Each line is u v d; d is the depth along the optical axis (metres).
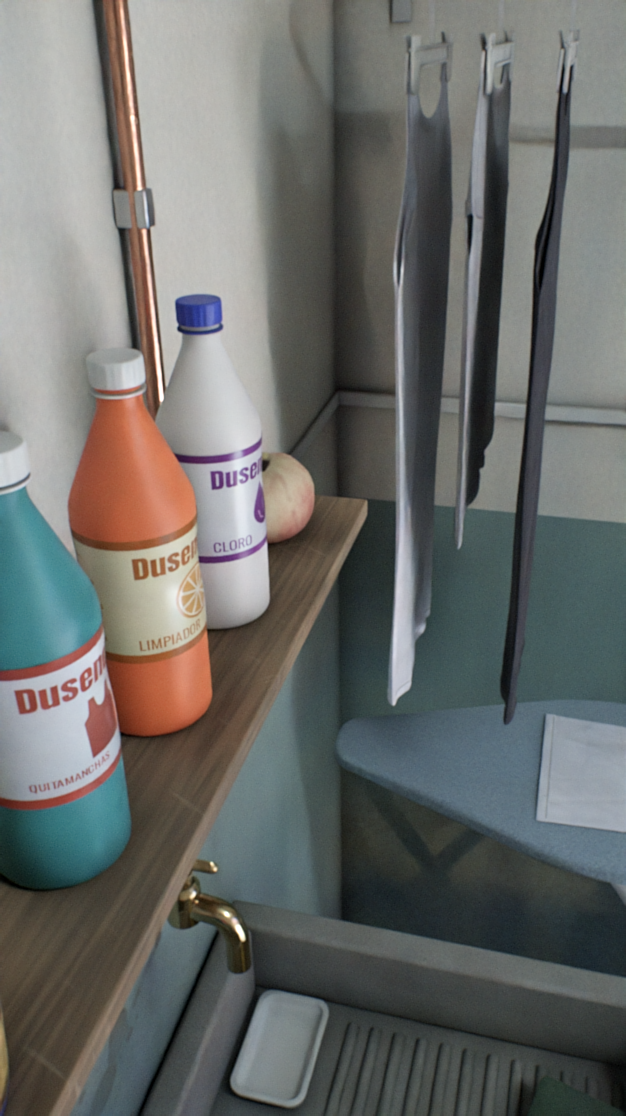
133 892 0.516
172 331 0.868
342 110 1.309
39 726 0.466
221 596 0.721
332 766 1.779
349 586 1.657
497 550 1.554
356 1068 1.140
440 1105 1.095
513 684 1.194
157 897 0.513
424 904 1.964
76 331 0.702
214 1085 1.096
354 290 1.418
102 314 0.737
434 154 1.101
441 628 1.650
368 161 1.331
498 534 1.541
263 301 1.107
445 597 1.619
